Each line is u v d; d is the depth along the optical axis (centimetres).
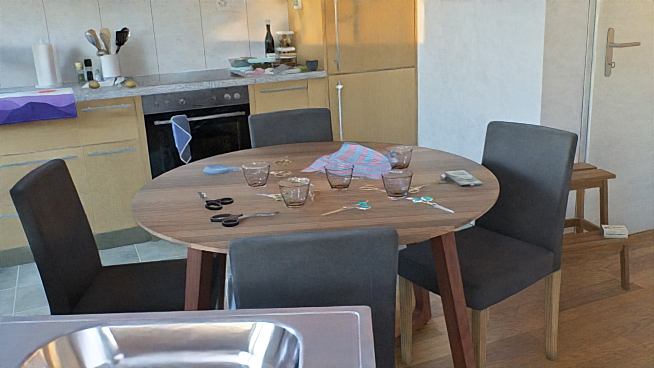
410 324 234.5
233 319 104.3
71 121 333.6
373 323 145.4
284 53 405.0
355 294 141.2
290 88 369.5
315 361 91.2
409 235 159.5
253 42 420.6
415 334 259.9
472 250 223.0
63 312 192.6
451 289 183.6
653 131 336.2
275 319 103.4
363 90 394.8
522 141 229.1
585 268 311.8
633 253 326.1
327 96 386.5
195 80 358.8
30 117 319.3
